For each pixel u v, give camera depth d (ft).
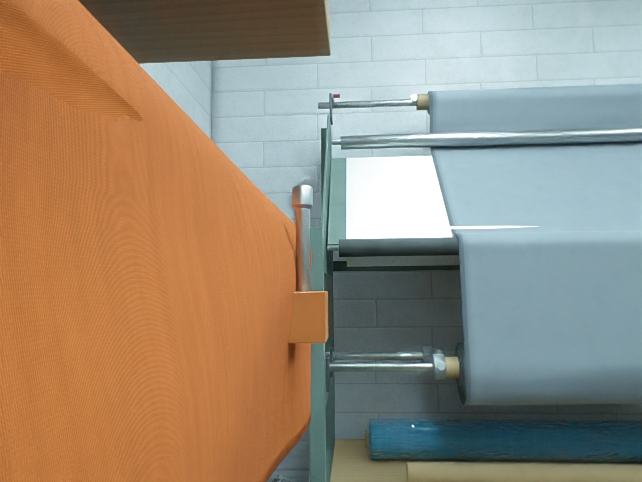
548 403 4.304
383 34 6.873
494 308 4.334
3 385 0.263
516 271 4.365
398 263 4.832
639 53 6.608
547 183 5.279
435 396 6.360
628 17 6.664
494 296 4.349
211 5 2.072
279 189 6.754
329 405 6.052
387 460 5.339
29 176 0.316
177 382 0.468
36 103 0.326
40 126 0.329
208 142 0.778
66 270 0.341
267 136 6.840
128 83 0.475
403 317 6.483
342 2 6.951
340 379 6.462
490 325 4.315
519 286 4.347
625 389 4.201
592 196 5.058
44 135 0.333
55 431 0.293
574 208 4.921
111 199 0.417
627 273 4.302
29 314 0.296
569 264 4.344
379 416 6.388
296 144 6.800
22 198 0.307
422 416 6.349
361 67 6.843
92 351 0.349
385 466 5.163
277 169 6.786
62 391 0.308
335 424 6.409
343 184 5.479
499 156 5.750
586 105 5.843
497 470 4.607
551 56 6.681
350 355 5.217
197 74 6.341
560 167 5.502
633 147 5.731
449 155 5.824
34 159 0.322
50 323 0.312
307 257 1.350
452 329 6.427
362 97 6.802
